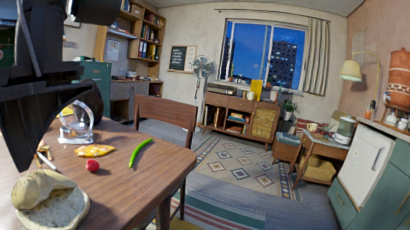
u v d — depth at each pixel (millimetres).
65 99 118
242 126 2568
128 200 180
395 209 256
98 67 1571
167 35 2916
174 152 345
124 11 1911
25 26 63
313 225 776
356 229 461
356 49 1330
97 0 120
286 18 1972
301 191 1207
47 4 78
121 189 198
